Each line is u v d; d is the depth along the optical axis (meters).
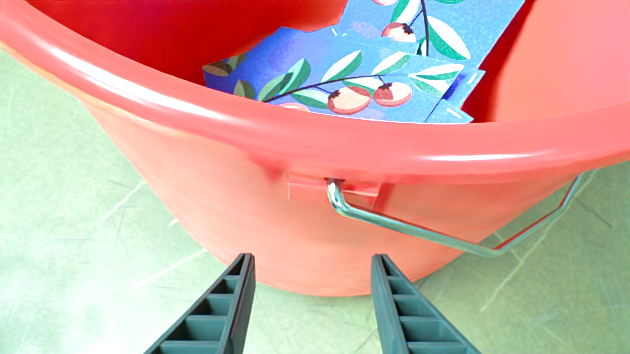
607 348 0.354
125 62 0.108
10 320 0.347
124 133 0.165
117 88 0.105
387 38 0.383
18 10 0.112
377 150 0.102
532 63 0.344
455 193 0.145
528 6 0.338
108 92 0.106
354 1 0.391
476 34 0.348
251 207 0.174
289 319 0.354
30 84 0.420
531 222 0.389
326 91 0.352
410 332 0.139
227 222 0.206
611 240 0.386
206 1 0.390
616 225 0.391
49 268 0.362
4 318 0.347
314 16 0.443
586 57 0.287
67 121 0.408
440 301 0.363
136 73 0.106
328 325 0.354
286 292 0.361
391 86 0.343
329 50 0.383
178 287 0.360
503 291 0.367
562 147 0.104
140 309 0.353
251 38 0.436
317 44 0.391
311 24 0.446
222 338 0.130
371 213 0.118
